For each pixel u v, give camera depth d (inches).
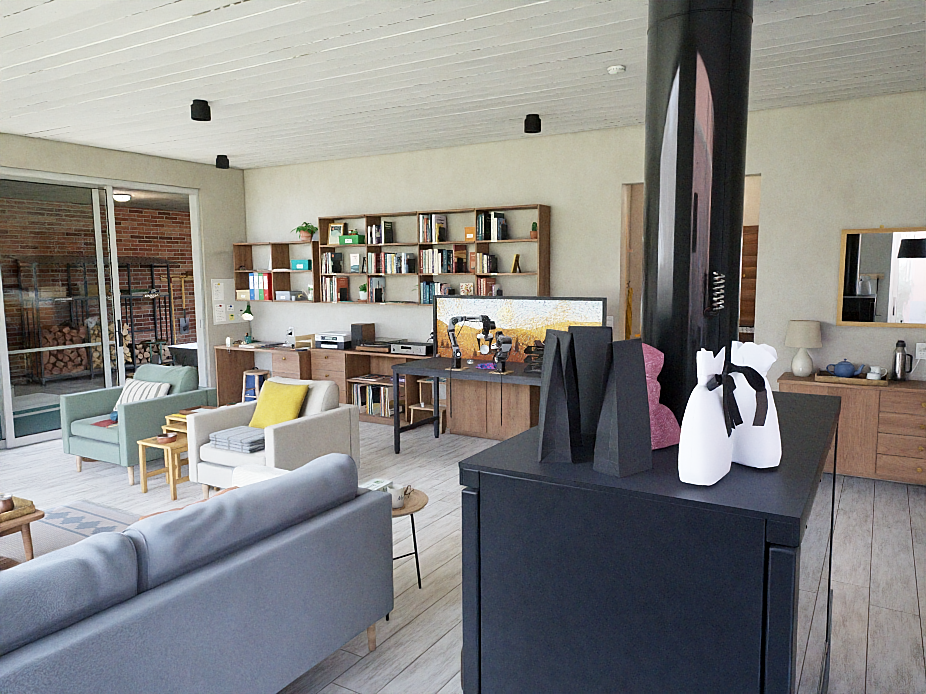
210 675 87.16
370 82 182.26
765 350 54.89
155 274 472.64
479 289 267.31
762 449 54.91
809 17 138.31
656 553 50.32
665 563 50.05
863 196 207.46
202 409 222.94
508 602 57.28
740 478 53.46
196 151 287.87
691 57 64.12
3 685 66.48
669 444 61.95
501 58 162.17
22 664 68.20
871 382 196.99
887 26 144.52
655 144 67.38
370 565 113.79
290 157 303.69
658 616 50.74
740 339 361.42
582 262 254.61
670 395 68.21
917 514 183.99
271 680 96.11
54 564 74.18
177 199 406.46
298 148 281.57
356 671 113.86
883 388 194.29
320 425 189.66
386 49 154.95
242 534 94.04
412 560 156.37
